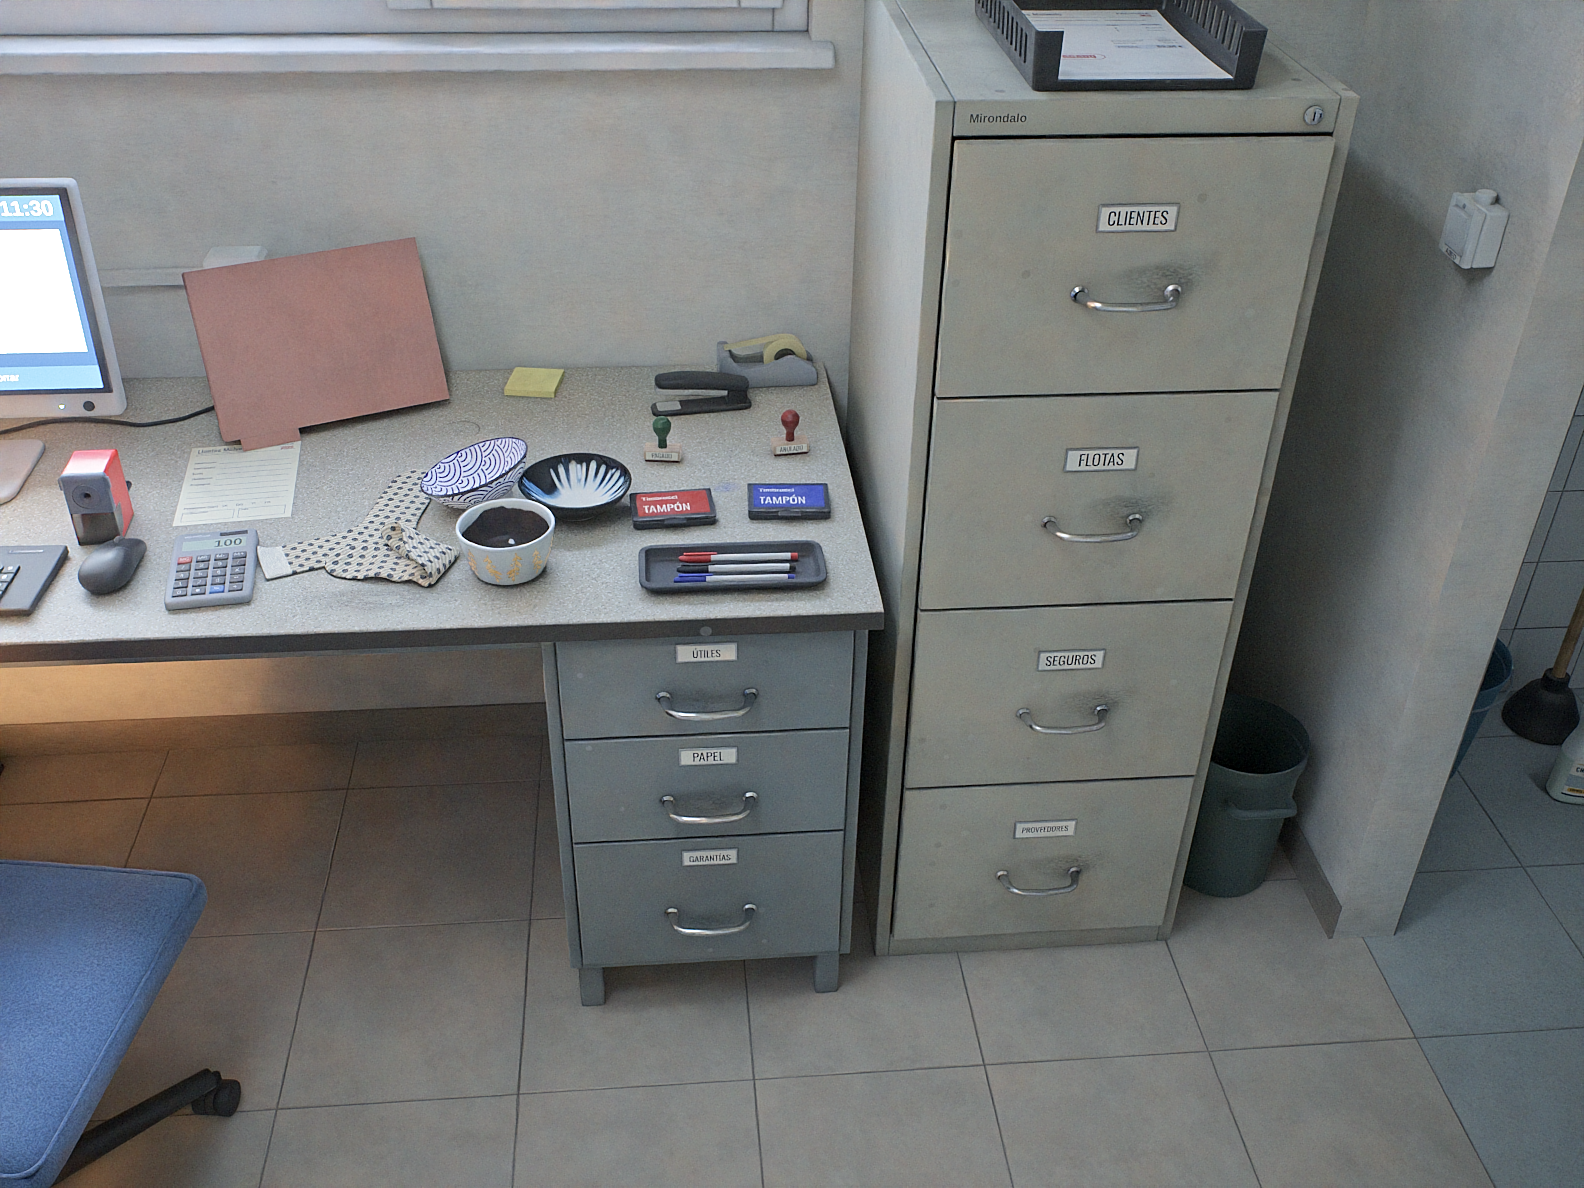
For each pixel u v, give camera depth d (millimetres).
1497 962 2391
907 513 1920
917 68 1730
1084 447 1870
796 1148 2091
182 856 2530
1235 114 1667
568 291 2332
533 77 2147
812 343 2417
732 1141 2098
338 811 2626
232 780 2687
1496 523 1992
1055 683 2077
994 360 1792
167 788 2667
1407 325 2113
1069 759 2158
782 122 2215
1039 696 2087
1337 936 2423
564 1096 2153
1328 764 2417
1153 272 1746
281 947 2371
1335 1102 2169
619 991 2311
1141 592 2003
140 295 2275
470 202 2240
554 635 1834
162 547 1945
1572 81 1718
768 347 2326
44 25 2094
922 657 2031
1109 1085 2186
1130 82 1661
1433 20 2015
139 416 2232
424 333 2229
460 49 2084
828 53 2126
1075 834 2242
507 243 2280
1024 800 2195
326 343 2174
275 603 1848
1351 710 2329
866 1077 2190
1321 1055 2236
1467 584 2045
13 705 2672
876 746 2268
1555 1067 2226
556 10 2142
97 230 2214
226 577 1866
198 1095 2064
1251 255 1745
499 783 2693
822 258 2338
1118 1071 2206
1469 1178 2071
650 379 2360
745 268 2336
